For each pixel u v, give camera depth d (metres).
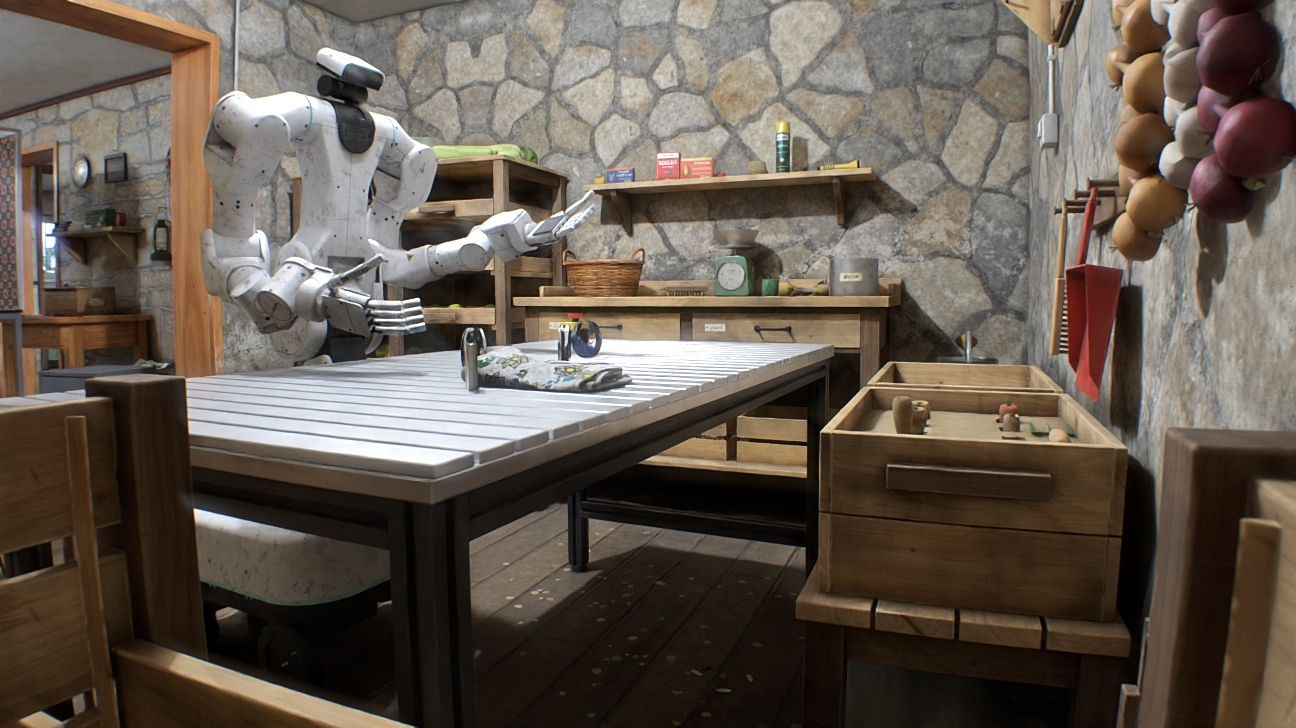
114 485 0.499
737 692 1.620
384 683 1.644
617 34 3.369
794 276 3.149
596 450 0.856
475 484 0.642
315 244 1.630
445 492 0.607
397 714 1.517
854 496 1.131
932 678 1.293
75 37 3.783
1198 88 0.630
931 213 2.934
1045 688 1.586
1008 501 1.052
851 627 1.134
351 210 1.692
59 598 0.459
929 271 2.950
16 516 0.435
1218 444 0.271
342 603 1.546
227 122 1.456
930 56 2.897
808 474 2.020
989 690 1.281
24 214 5.586
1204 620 0.273
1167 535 0.299
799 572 2.334
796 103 3.101
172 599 0.519
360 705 1.547
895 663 1.113
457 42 3.677
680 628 1.945
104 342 4.369
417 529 0.614
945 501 1.083
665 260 3.352
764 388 1.468
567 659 1.774
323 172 1.629
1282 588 0.227
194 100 3.136
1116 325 1.275
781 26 3.100
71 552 0.485
